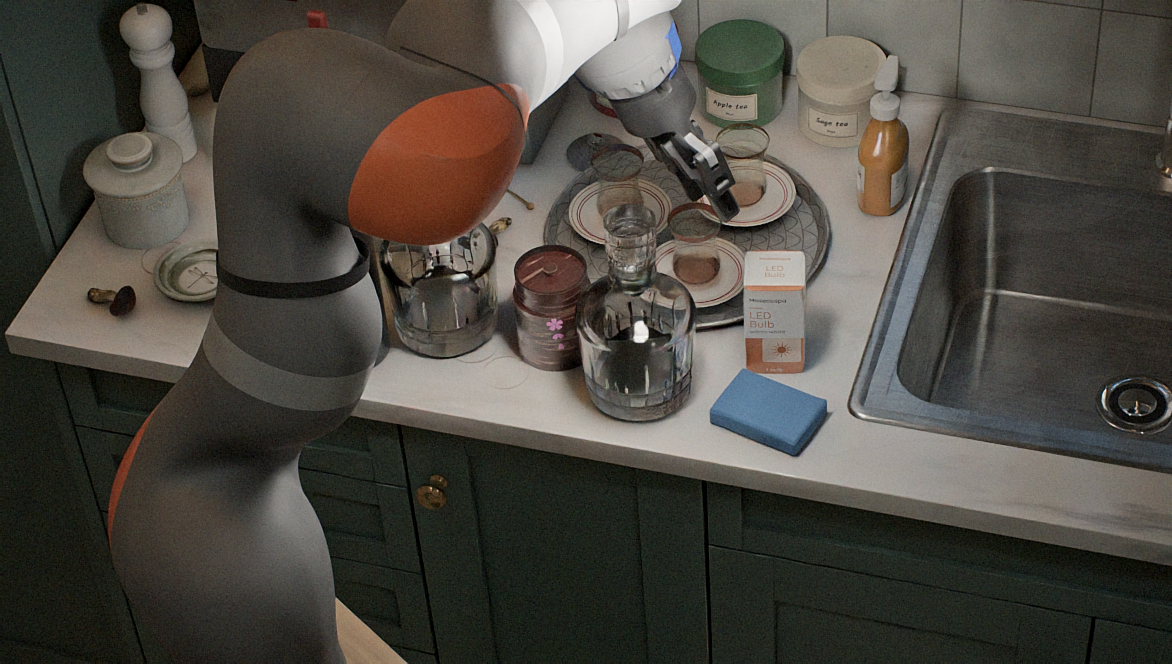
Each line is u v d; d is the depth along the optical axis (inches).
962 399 103.99
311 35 71.69
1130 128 105.93
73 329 100.63
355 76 70.44
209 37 102.35
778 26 108.18
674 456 93.57
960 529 94.49
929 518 91.72
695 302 98.51
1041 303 107.95
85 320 100.98
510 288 100.87
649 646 105.30
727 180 89.08
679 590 101.92
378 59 71.16
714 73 105.53
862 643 101.28
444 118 70.54
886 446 93.19
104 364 100.14
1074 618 95.70
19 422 113.47
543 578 104.66
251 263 73.16
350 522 105.95
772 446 93.36
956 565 95.75
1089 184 103.51
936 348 104.48
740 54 105.96
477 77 72.82
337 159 70.16
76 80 103.58
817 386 95.73
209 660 78.08
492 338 98.77
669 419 94.90
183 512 77.84
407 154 69.79
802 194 103.75
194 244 102.82
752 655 103.57
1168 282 105.60
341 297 74.07
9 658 128.12
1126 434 101.97
